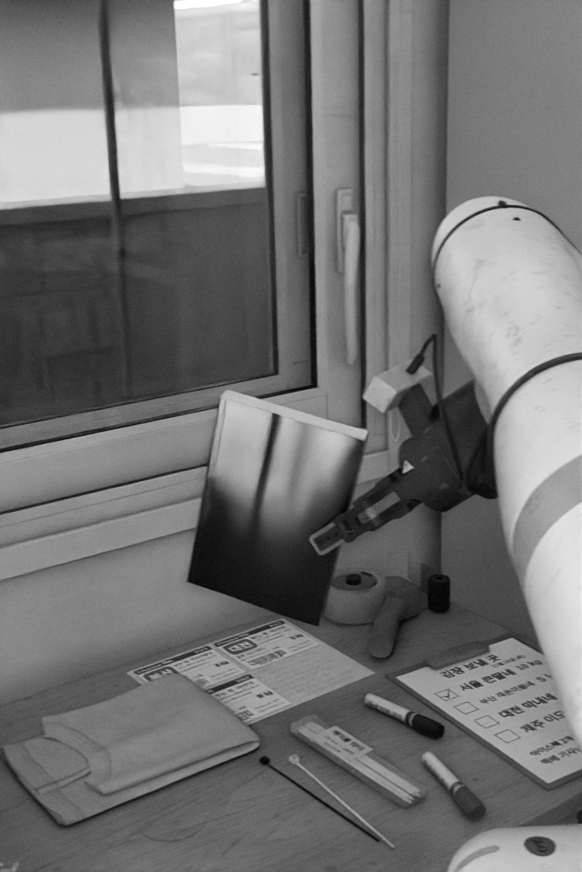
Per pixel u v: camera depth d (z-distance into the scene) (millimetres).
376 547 1896
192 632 1715
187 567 1682
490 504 1816
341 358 1783
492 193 1684
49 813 1298
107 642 1631
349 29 1652
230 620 1752
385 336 1803
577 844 839
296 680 1570
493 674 1568
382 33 1666
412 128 1739
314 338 1760
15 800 1323
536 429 633
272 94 1734
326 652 1645
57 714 1461
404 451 1023
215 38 1762
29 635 1555
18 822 1283
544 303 750
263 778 1352
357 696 1527
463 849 856
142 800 1317
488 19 1626
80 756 1381
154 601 1662
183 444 1649
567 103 1539
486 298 782
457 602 1930
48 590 1557
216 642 1684
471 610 1904
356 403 1822
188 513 1648
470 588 1895
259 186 1777
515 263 791
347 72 1667
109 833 1260
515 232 826
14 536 1508
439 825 1259
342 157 1696
